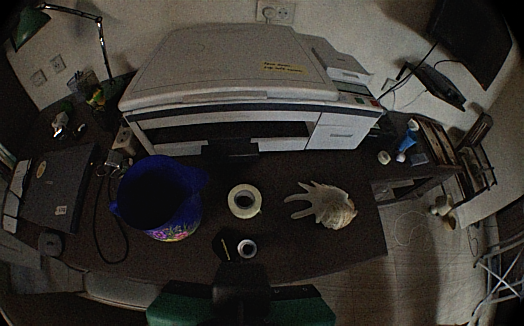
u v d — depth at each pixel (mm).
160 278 237
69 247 226
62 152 304
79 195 267
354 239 284
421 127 734
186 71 232
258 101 236
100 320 200
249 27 340
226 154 299
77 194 261
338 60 280
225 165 339
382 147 655
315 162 354
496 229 942
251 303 80
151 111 224
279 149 340
